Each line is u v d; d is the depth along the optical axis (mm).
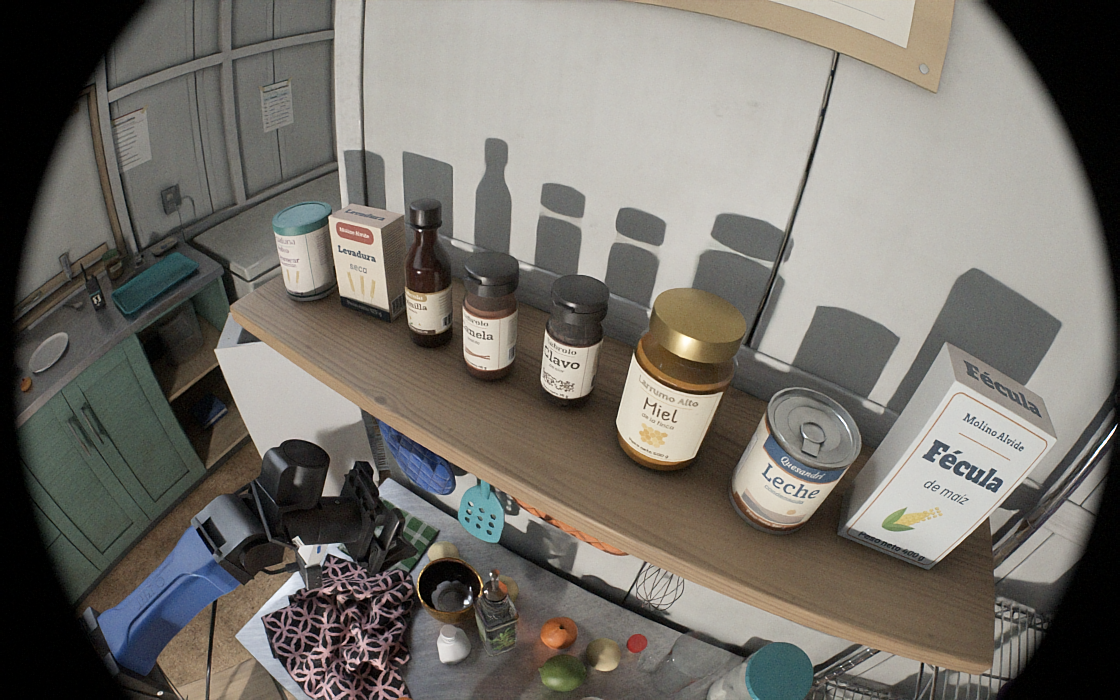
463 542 845
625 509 338
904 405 372
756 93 306
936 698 559
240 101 1699
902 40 217
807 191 328
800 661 544
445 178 488
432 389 409
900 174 281
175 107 1394
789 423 308
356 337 450
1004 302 275
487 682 646
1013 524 349
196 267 1389
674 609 737
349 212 429
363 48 439
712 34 294
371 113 483
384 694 595
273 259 1615
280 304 479
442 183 493
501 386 421
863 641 267
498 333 390
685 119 345
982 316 293
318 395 1468
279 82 1841
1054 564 328
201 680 552
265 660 588
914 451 259
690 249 406
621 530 324
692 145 354
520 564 825
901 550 302
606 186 411
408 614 711
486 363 408
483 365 409
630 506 340
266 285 505
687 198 382
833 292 360
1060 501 266
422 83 432
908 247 306
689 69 319
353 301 476
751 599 297
